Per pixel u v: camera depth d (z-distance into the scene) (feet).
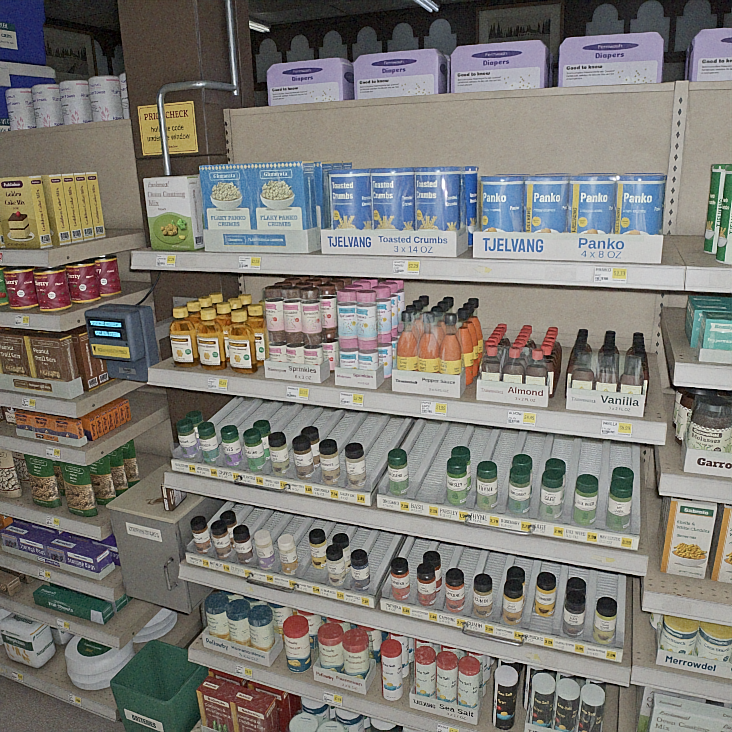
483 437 5.519
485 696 5.453
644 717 4.790
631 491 4.149
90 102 7.472
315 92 6.238
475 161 5.298
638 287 3.654
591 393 4.050
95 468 6.499
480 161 5.283
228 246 4.717
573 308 5.368
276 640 6.102
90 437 6.137
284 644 6.155
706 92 4.525
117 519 6.181
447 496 4.710
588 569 5.290
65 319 5.558
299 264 4.457
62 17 24.842
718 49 4.895
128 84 5.929
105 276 6.168
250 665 6.052
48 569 6.746
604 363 3.991
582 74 5.323
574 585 4.677
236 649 5.976
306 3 24.986
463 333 4.530
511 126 5.108
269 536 5.500
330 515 5.020
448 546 5.701
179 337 5.178
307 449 5.095
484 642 4.870
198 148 5.860
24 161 7.117
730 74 4.917
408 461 5.265
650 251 3.668
